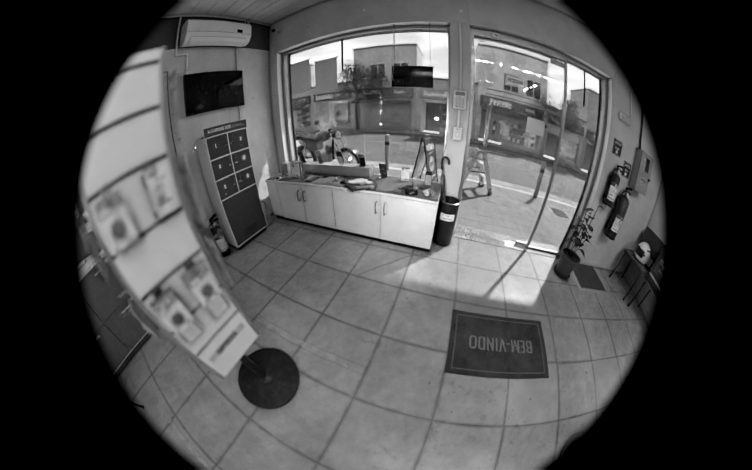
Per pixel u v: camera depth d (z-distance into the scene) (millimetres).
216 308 456
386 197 1727
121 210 168
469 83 1294
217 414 564
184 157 335
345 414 739
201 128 1335
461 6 872
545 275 1487
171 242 323
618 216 943
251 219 1990
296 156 2672
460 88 1343
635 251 803
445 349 1061
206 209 1637
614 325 716
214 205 1666
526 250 1842
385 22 1203
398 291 1504
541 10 513
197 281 376
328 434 629
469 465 399
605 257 1294
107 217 135
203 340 410
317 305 1385
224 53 1166
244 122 1574
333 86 1821
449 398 781
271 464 406
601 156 982
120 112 115
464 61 1198
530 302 1261
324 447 560
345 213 1987
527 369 801
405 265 1756
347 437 622
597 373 493
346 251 1934
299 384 869
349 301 1426
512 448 397
